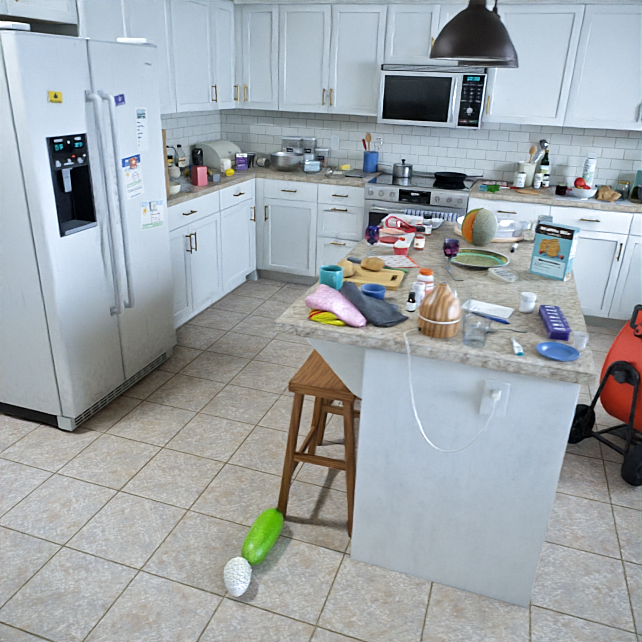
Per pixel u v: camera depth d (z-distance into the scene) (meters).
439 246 2.725
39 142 2.281
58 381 2.679
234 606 1.919
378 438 1.896
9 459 2.593
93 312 2.745
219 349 3.699
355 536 2.079
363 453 1.936
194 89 4.133
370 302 1.858
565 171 4.440
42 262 2.449
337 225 4.532
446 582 2.023
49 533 2.190
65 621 1.845
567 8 3.798
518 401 1.694
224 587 1.988
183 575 2.029
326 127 4.899
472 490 1.853
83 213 2.659
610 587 2.046
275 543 2.183
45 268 2.456
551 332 1.822
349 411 2.051
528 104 4.079
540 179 4.337
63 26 3.035
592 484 2.573
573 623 1.904
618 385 2.595
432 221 3.123
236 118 5.122
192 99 4.128
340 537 2.223
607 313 4.119
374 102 4.396
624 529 2.317
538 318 1.928
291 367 3.505
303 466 2.620
